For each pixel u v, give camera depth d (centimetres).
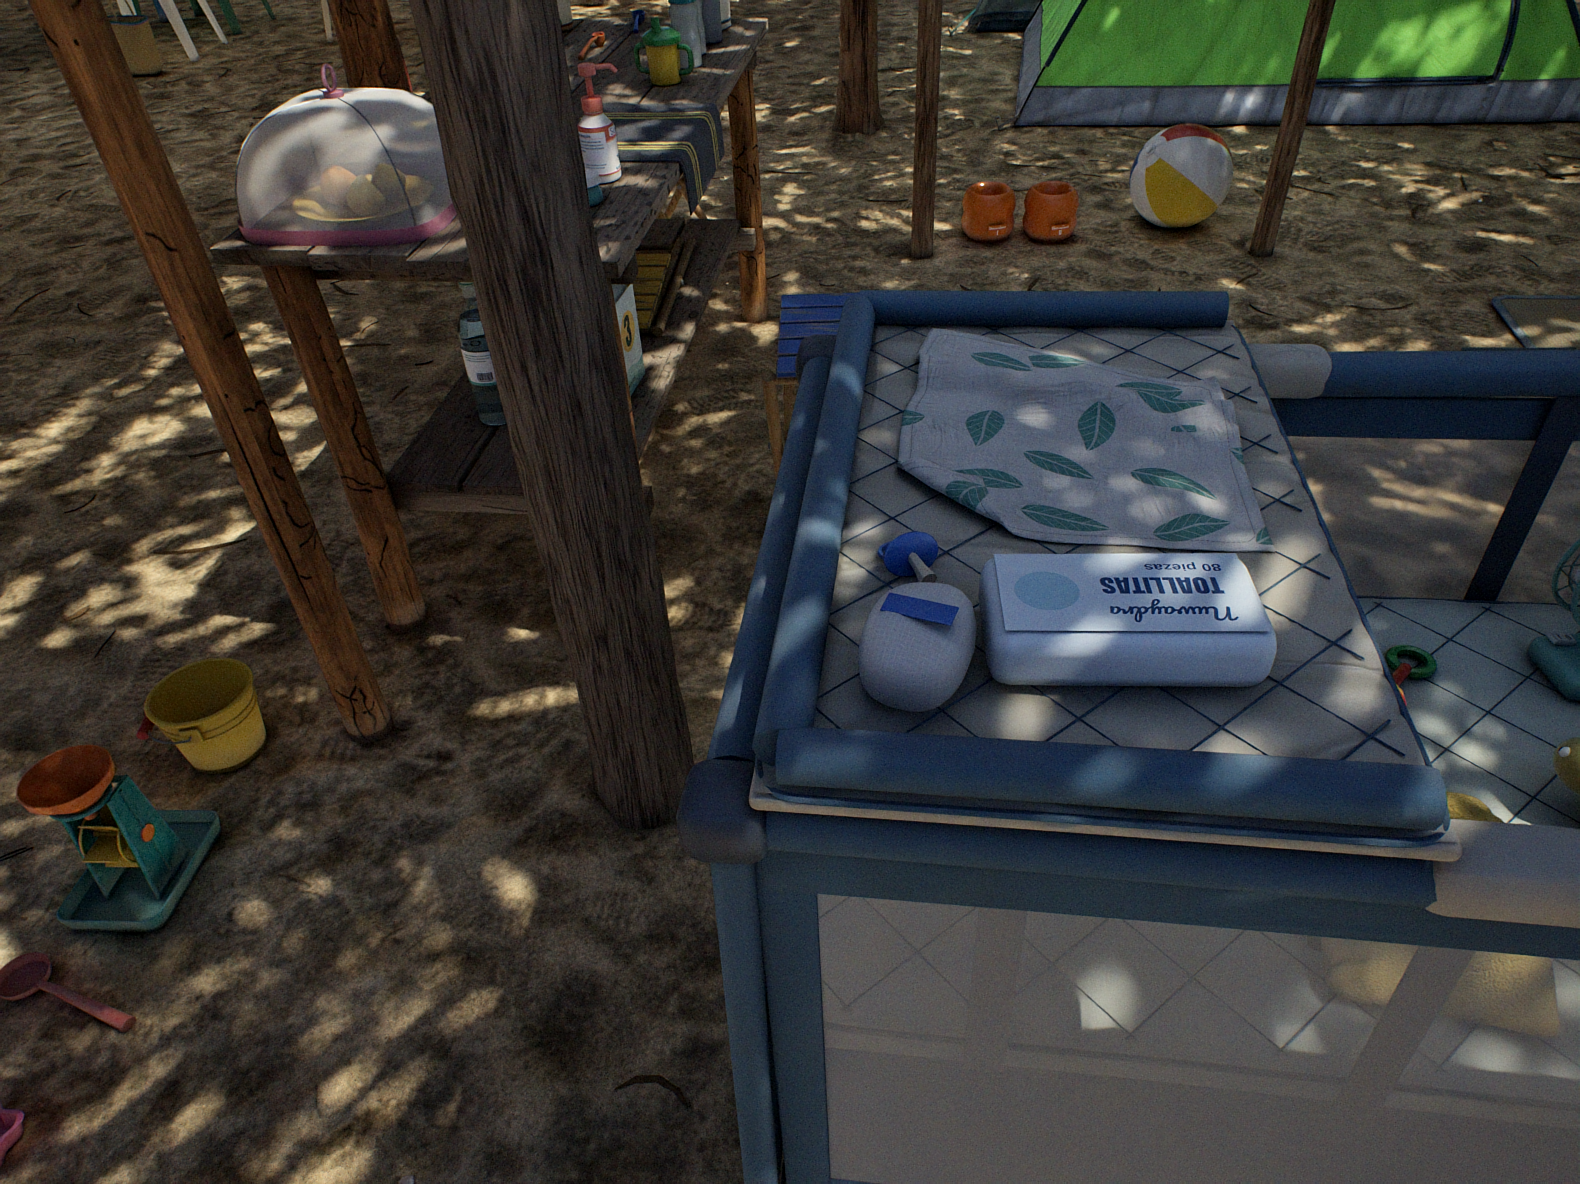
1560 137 390.4
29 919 160.3
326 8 591.4
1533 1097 84.3
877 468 99.0
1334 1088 87.4
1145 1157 97.8
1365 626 79.9
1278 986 79.5
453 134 100.8
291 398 282.1
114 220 391.4
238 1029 145.0
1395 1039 82.0
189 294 135.8
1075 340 116.7
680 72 220.3
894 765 67.3
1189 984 80.5
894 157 412.0
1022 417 104.3
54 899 162.9
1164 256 329.2
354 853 166.4
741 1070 93.3
